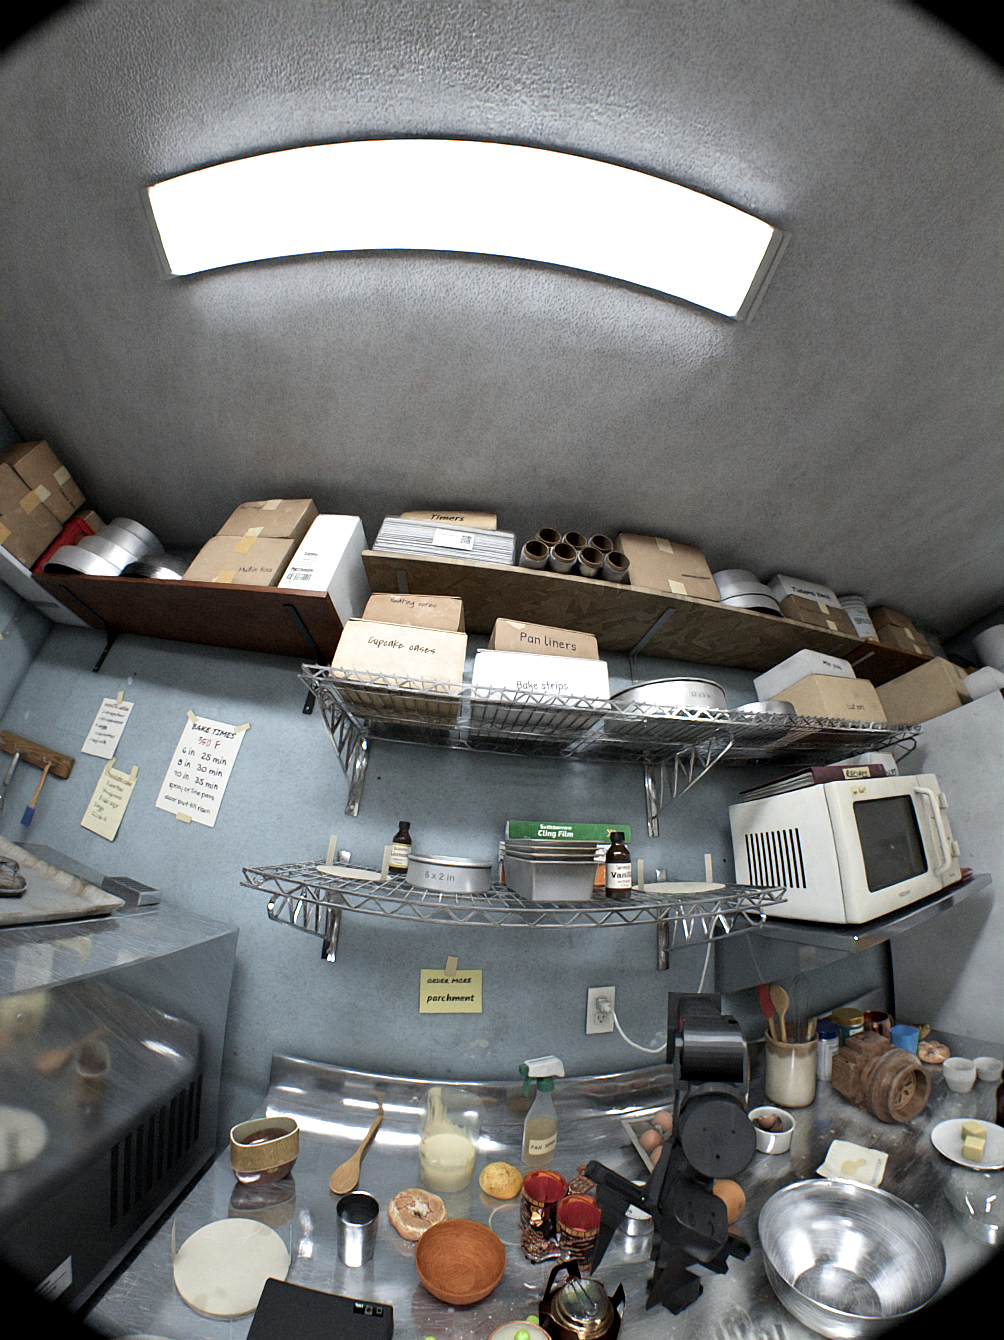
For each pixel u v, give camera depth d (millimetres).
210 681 895
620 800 870
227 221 315
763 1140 269
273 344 568
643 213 326
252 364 601
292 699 907
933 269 237
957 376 367
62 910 275
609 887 510
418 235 385
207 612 781
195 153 217
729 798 894
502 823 815
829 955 401
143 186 231
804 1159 210
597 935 694
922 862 437
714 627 941
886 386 464
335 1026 530
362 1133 360
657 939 692
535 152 270
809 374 512
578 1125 417
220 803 736
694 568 924
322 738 865
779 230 290
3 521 529
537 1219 184
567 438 772
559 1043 558
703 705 655
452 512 946
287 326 538
